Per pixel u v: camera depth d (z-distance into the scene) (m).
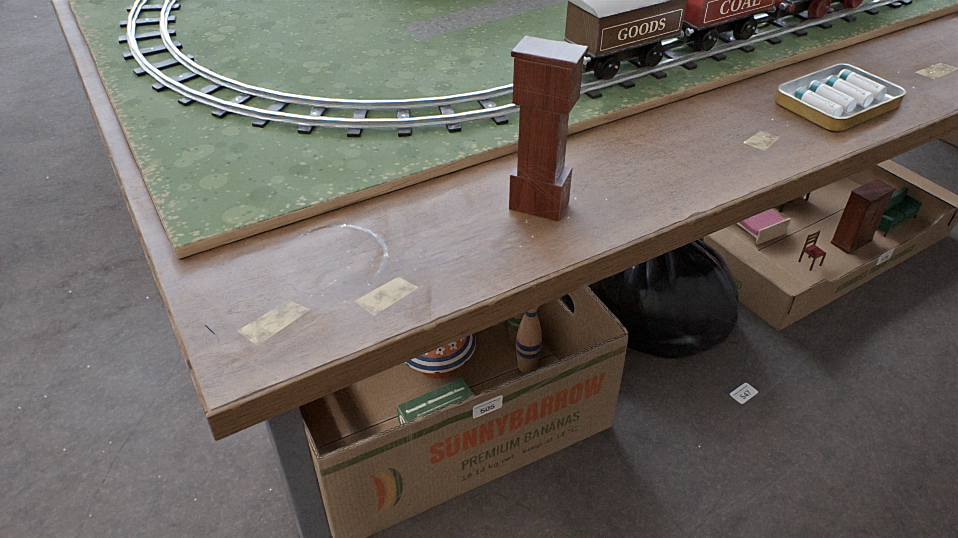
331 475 1.026
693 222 0.609
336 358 0.492
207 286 0.545
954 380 1.413
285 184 0.623
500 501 1.215
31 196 1.862
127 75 0.774
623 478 1.248
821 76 0.787
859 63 0.829
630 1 0.703
